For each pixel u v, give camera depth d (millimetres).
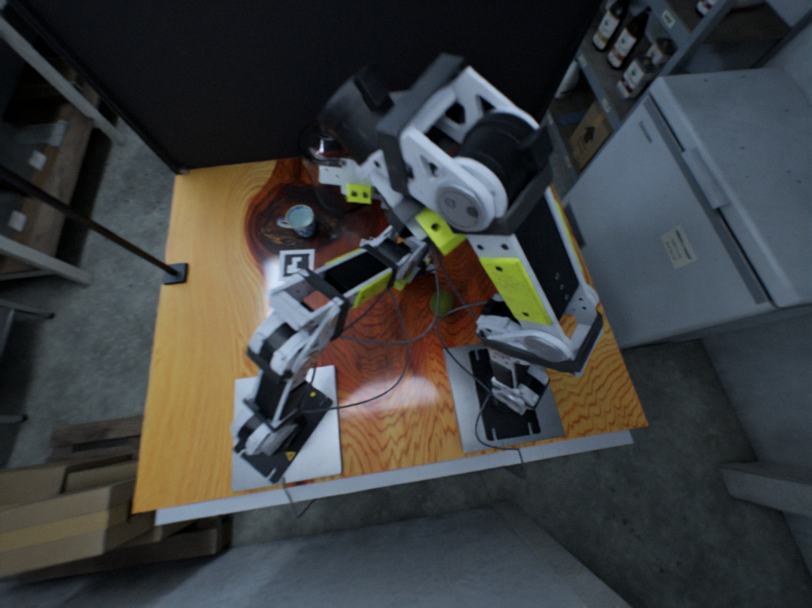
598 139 1662
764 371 1362
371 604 797
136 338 1610
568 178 1998
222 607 874
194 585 1021
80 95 1785
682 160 1058
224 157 911
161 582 1073
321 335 387
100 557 1179
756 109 1045
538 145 185
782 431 1322
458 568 906
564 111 2016
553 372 731
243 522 1331
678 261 1120
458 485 1387
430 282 810
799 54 1125
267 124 832
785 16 1148
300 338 381
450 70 198
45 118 1860
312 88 758
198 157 897
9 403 1492
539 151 186
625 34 1484
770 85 1088
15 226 1528
